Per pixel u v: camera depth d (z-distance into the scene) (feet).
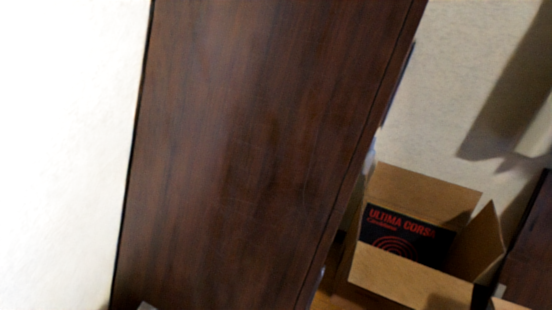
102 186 3.467
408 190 6.812
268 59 2.846
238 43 2.918
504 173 6.272
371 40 2.507
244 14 2.839
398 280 5.903
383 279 5.946
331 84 2.690
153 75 3.337
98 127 3.106
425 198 6.725
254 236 3.298
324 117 2.771
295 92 2.819
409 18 2.386
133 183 3.767
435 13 6.134
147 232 3.852
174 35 3.145
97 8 2.629
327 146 2.815
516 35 5.754
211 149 3.267
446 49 6.191
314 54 2.690
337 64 2.639
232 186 3.268
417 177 6.701
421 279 5.857
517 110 5.982
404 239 6.957
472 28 5.970
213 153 3.268
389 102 3.607
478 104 6.189
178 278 3.824
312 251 3.088
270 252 3.267
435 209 6.698
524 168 6.133
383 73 2.528
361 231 7.247
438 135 6.558
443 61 6.252
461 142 6.432
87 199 3.311
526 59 5.774
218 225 3.438
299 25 2.685
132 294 4.192
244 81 2.975
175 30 3.129
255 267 3.376
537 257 5.995
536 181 6.107
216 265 3.565
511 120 6.049
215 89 3.104
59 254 3.199
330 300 6.801
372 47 2.515
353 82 2.622
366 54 2.542
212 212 3.431
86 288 3.836
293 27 2.706
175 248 3.739
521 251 6.072
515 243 6.106
